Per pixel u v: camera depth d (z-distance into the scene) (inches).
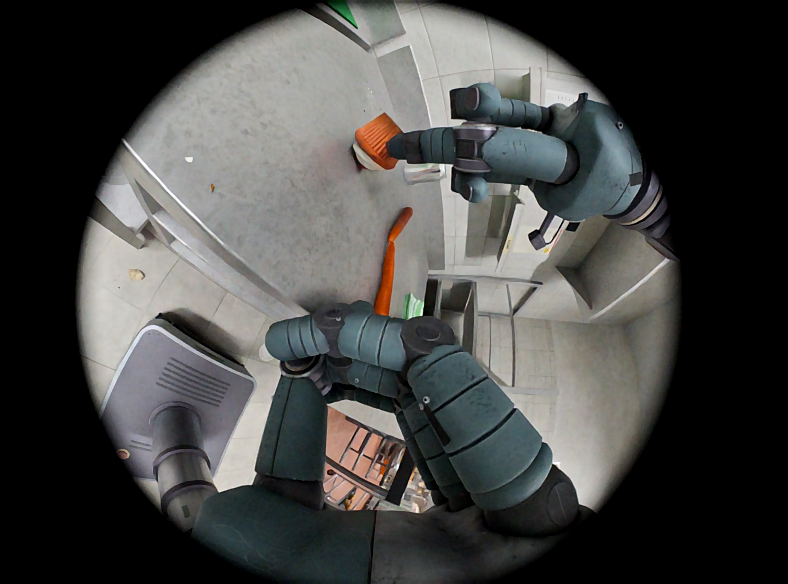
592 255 12.11
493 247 23.17
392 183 11.19
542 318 33.85
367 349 2.80
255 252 3.26
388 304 9.61
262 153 2.59
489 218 19.01
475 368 1.97
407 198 15.45
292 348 2.85
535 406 24.00
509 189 13.92
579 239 12.76
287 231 4.06
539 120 2.01
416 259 21.01
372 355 2.79
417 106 9.09
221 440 12.56
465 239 24.30
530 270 23.21
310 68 2.10
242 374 18.69
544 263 20.23
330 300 6.28
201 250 8.48
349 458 70.25
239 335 25.92
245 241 2.96
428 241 26.79
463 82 5.66
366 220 8.20
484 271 29.01
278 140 2.81
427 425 2.45
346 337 2.93
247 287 13.39
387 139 4.85
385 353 2.70
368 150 5.25
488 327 40.86
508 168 2.74
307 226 4.73
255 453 23.96
